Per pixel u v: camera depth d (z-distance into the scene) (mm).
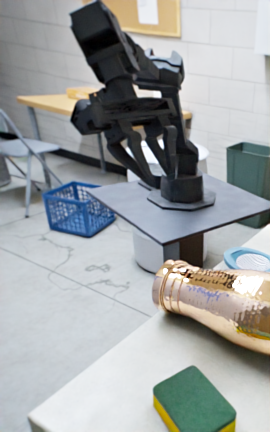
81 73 3646
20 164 3974
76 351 1761
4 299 2065
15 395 1552
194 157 1082
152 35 3092
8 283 2190
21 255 2456
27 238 2651
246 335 506
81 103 561
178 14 2887
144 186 1217
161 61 809
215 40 2836
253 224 2987
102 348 1783
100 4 499
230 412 436
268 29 2471
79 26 507
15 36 3889
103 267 2385
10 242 2590
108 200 1112
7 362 1694
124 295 2144
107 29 506
